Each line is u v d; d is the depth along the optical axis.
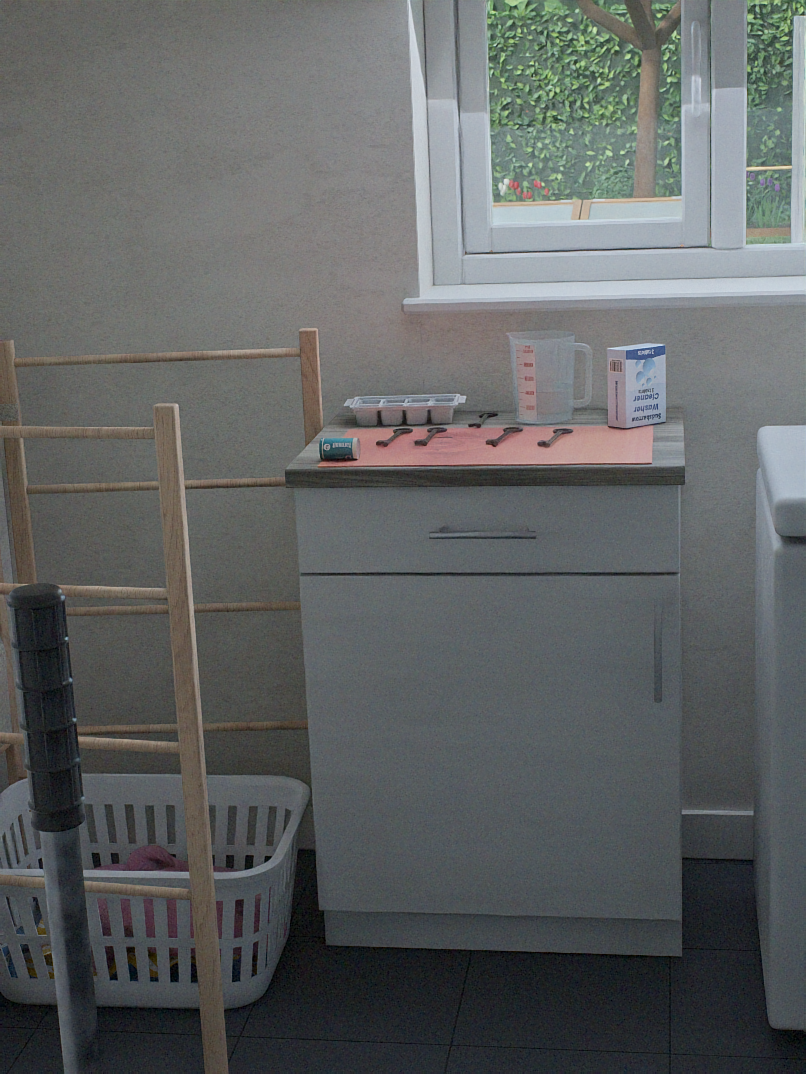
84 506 3.448
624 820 2.954
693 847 3.429
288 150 3.214
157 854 3.165
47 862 1.468
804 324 3.159
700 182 3.331
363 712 2.973
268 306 3.293
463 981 3.013
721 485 3.255
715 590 3.307
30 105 3.262
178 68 3.205
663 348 3.067
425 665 2.936
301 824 3.538
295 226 3.248
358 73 3.161
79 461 3.426
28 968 2.981
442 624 2.913
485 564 2.876
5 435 2.546
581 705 2.914
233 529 3.416
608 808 2.953
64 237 3.317
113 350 3.359
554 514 2.838
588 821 2.964
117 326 3.346
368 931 3.134
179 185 3.260
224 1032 2.725
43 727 1.429
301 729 3.502
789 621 2.583
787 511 2.538
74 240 3.315
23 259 3.339
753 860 3.233
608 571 2.849
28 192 3.305
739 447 3.232
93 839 3.615
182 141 3.238
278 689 3.487
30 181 3.299
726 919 3.190
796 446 2.867
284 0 3.147
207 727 3.355
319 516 2.897
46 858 1.468
